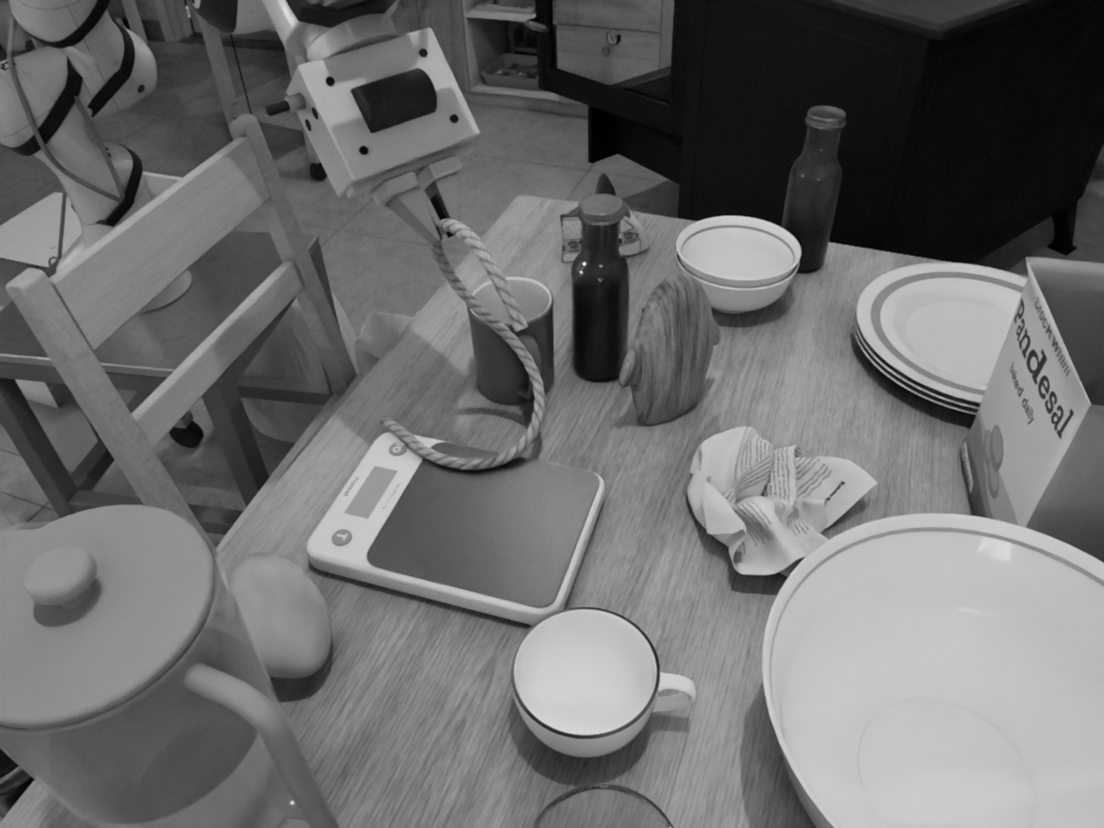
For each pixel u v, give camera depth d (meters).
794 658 0.536
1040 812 0.500
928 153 1.599
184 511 0.998
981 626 0.566
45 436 1.402
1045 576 0.537
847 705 0.550
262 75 3.611
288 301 1.163
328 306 1.241
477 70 3.210
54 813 0.527
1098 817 0.479
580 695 0.573
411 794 0.533
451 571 0.633
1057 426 0.542
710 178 1.974
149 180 2.272
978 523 0.544
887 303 0.865
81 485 1.505
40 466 1.407
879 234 1.661
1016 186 1.936
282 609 0.565
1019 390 0.602
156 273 0.931
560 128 3.073
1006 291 0.876
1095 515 0.557
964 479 0.719
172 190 0.945
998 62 1.584
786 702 0.519
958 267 0.906
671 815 0.518
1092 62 1.848
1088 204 2.561
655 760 0.545
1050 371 0.559
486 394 0.815
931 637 0.572
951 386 0.762
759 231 0.928
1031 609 0.549
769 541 0.633
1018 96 1.708
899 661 0.568
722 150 1.904
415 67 0.591
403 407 0.813
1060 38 1.692
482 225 2.559
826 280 0.953
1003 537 0.542
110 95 1.127
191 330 1.260
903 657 0.569
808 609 0.539
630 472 0.739
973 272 0.900
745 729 0.559
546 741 0.518
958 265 0.908
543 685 0.573
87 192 1.177
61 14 0.983
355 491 0.700
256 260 1.404
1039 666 0.546
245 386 1.694
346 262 2.427
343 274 2.380
